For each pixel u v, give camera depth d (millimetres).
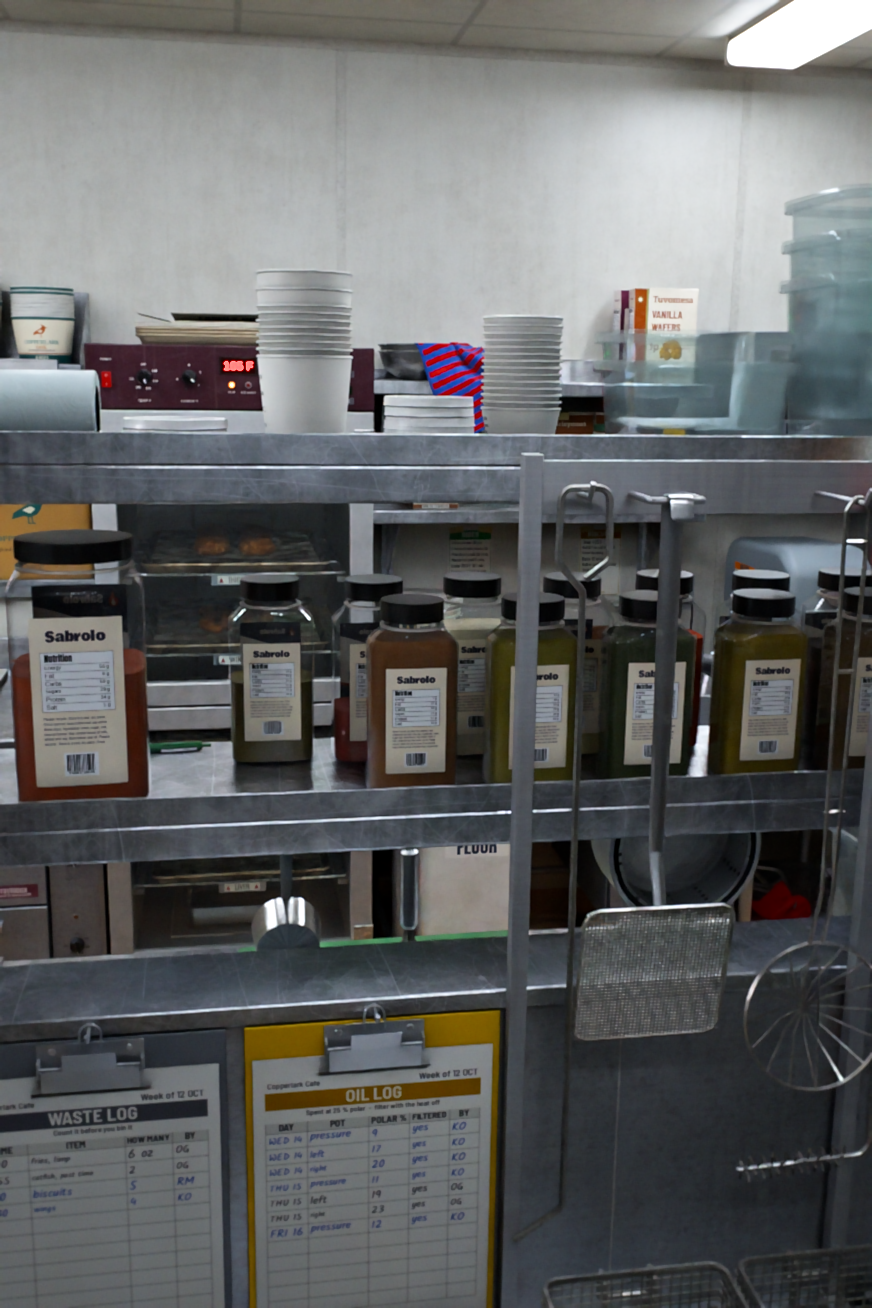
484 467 1197
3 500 1131
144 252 3664
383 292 3798
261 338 1293
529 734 1097
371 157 3711
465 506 3771
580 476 1063
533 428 1342
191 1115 1131
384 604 1279
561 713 1311
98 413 1295
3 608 3809
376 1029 1144
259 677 1385
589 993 1108
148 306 3696
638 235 3887
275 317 1269
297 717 1401
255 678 1384
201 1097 1129
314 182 3700
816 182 3943
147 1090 1119
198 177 3645
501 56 3708
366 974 1186
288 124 3655
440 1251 1203
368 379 3023
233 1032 1133
